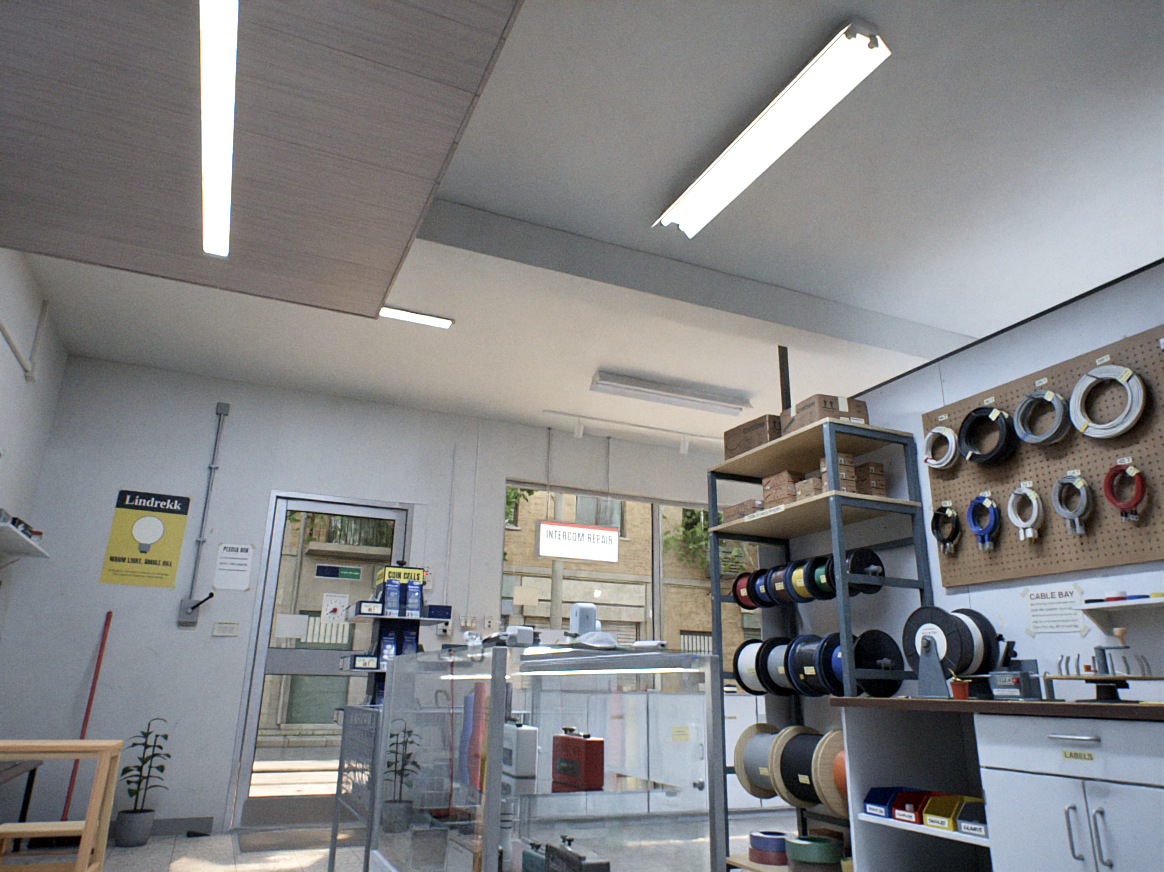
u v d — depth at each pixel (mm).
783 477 3739
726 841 3635
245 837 4660
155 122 2083
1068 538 2825
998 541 3081
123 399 5266
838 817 3671
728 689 5983
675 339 4812
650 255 3862
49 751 2794
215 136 2090
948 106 2865
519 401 5906
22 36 1812
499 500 6160
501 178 3318
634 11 2488
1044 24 2508
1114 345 2771
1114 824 1991
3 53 1862
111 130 2116
